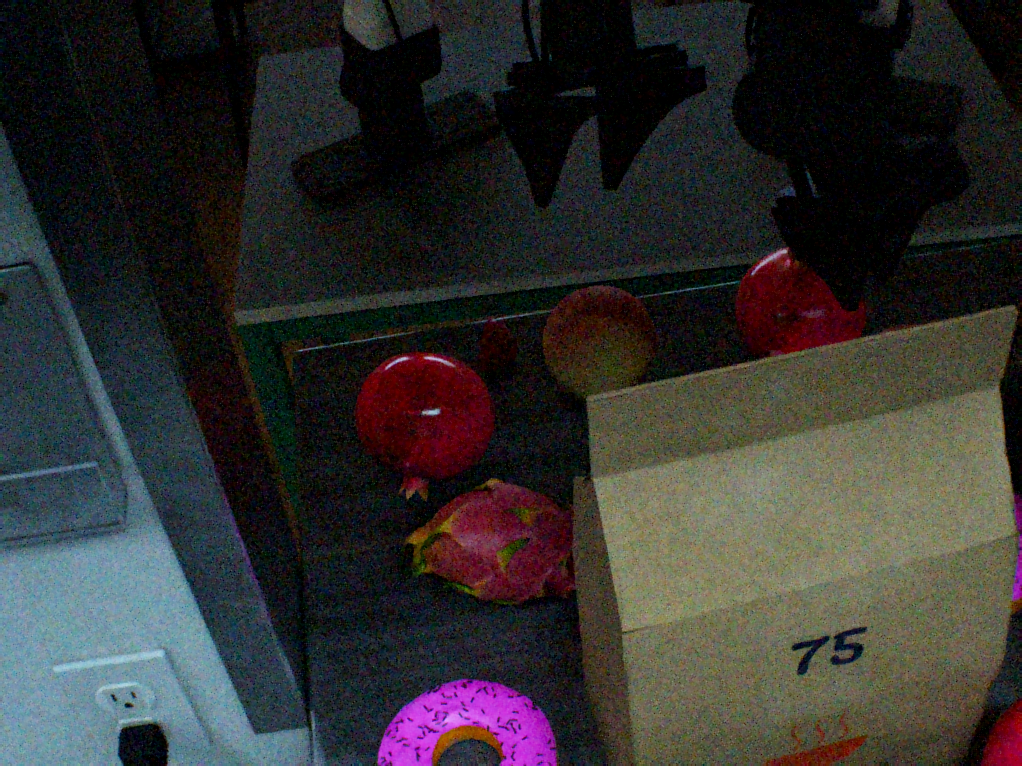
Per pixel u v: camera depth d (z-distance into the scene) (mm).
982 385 626
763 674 654
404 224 1246
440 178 1289
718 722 669
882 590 640
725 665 646
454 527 849
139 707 821
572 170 1279
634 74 866
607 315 968
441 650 872
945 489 632
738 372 584
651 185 1254
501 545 838
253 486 796
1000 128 1274
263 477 839
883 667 669
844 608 640
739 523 624
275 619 795
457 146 1316
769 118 740
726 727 672
